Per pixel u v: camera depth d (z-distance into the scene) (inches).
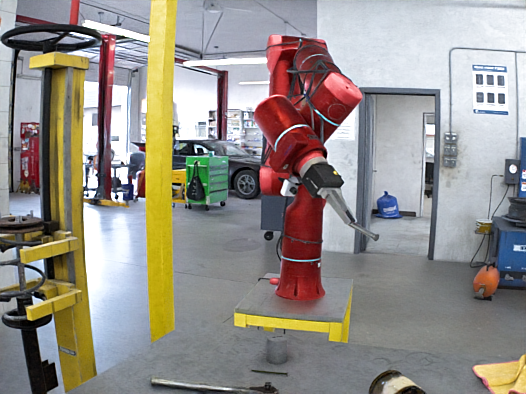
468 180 209.78
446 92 209.56
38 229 47.63
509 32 193.22
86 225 295.60
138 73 676.15
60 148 52.39
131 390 34.93
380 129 361.27
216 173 378.11
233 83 622.66
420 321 140.56
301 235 55.77
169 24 101.11
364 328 136.85
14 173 477.29
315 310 52.48
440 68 209.29
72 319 54.56
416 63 213.57
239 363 41.08
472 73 203.41
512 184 201.25
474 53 201.73
